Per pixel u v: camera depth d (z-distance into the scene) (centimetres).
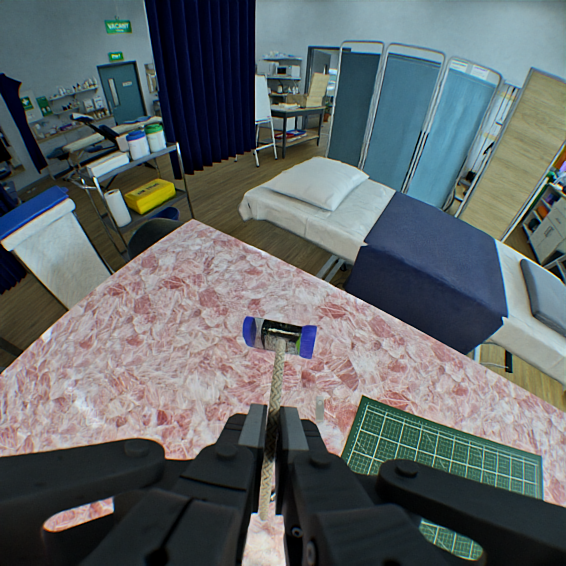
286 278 71.6
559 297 67.0
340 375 52.0
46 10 167.4
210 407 45.8
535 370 117.7
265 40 380.0
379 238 89.2
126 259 159.6
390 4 225.9
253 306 64.2
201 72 133.9
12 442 31.2
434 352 56.0
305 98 306.2
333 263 166.4
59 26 199.7
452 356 55.0
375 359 54.8
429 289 79.4
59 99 283.2
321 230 93.6
